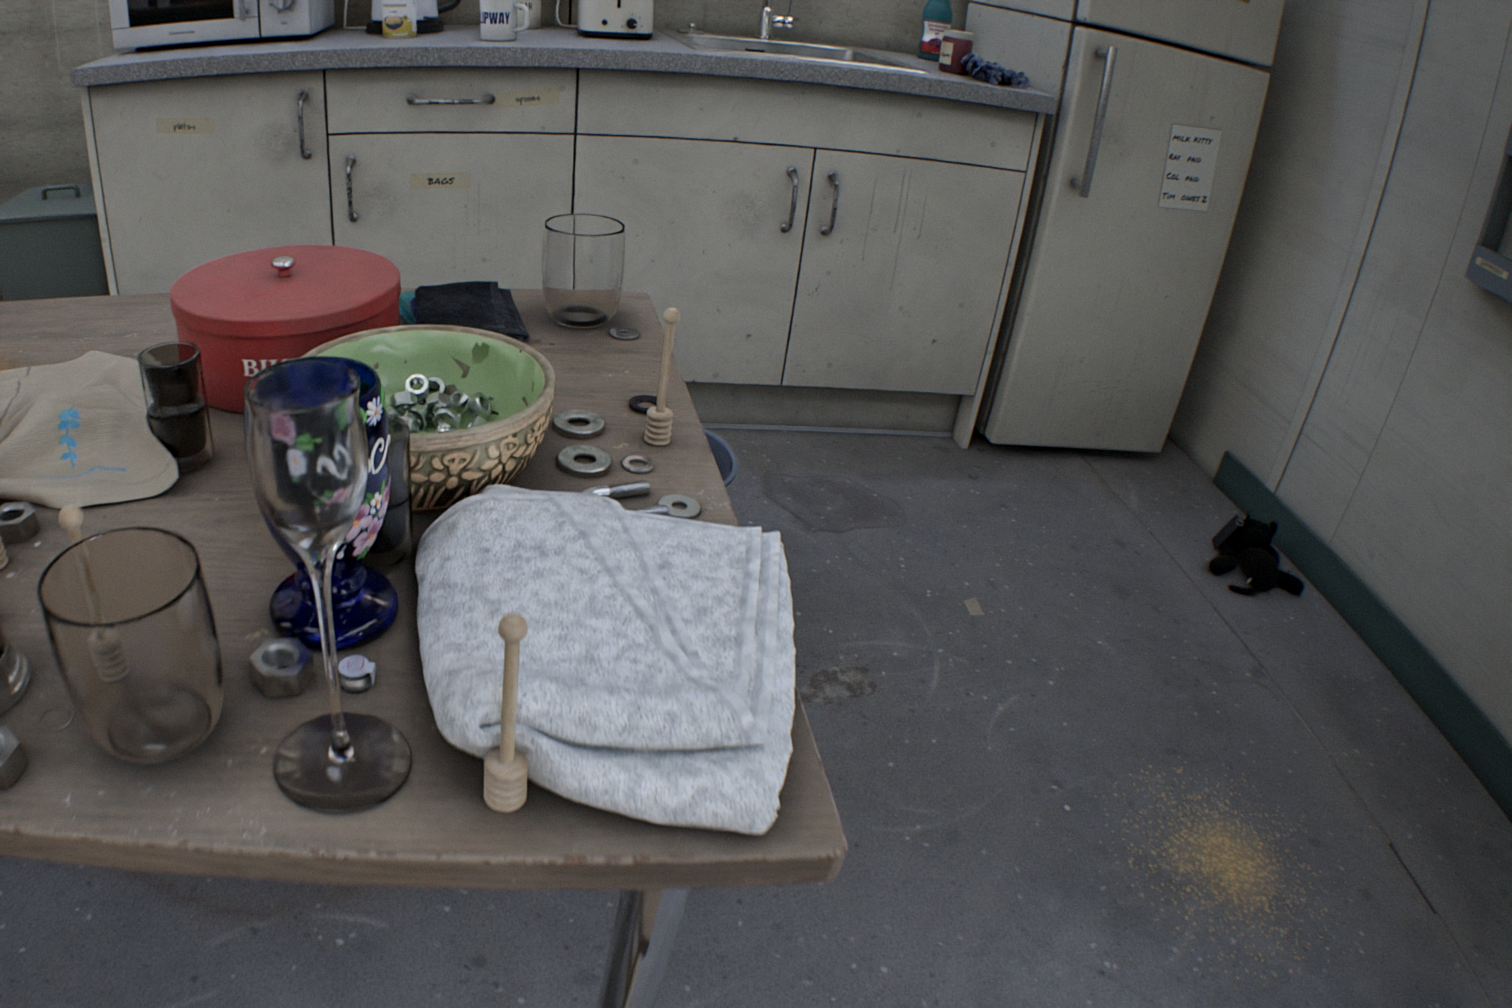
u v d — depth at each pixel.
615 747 0.447
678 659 0.485
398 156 1.939
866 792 1.372
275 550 0.625
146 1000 1.100
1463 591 1.316
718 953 1.157
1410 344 1.443
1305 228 1.732
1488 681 1.237
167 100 1.873
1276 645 1.600
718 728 0.435
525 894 1.246
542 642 0.497
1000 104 1.750
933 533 1.954
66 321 0.988
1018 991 1.065
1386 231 1.473
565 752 0.435
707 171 1.927
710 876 0.426
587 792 0.429
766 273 2.050
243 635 0.553
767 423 2.335
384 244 2.052
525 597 0.530
